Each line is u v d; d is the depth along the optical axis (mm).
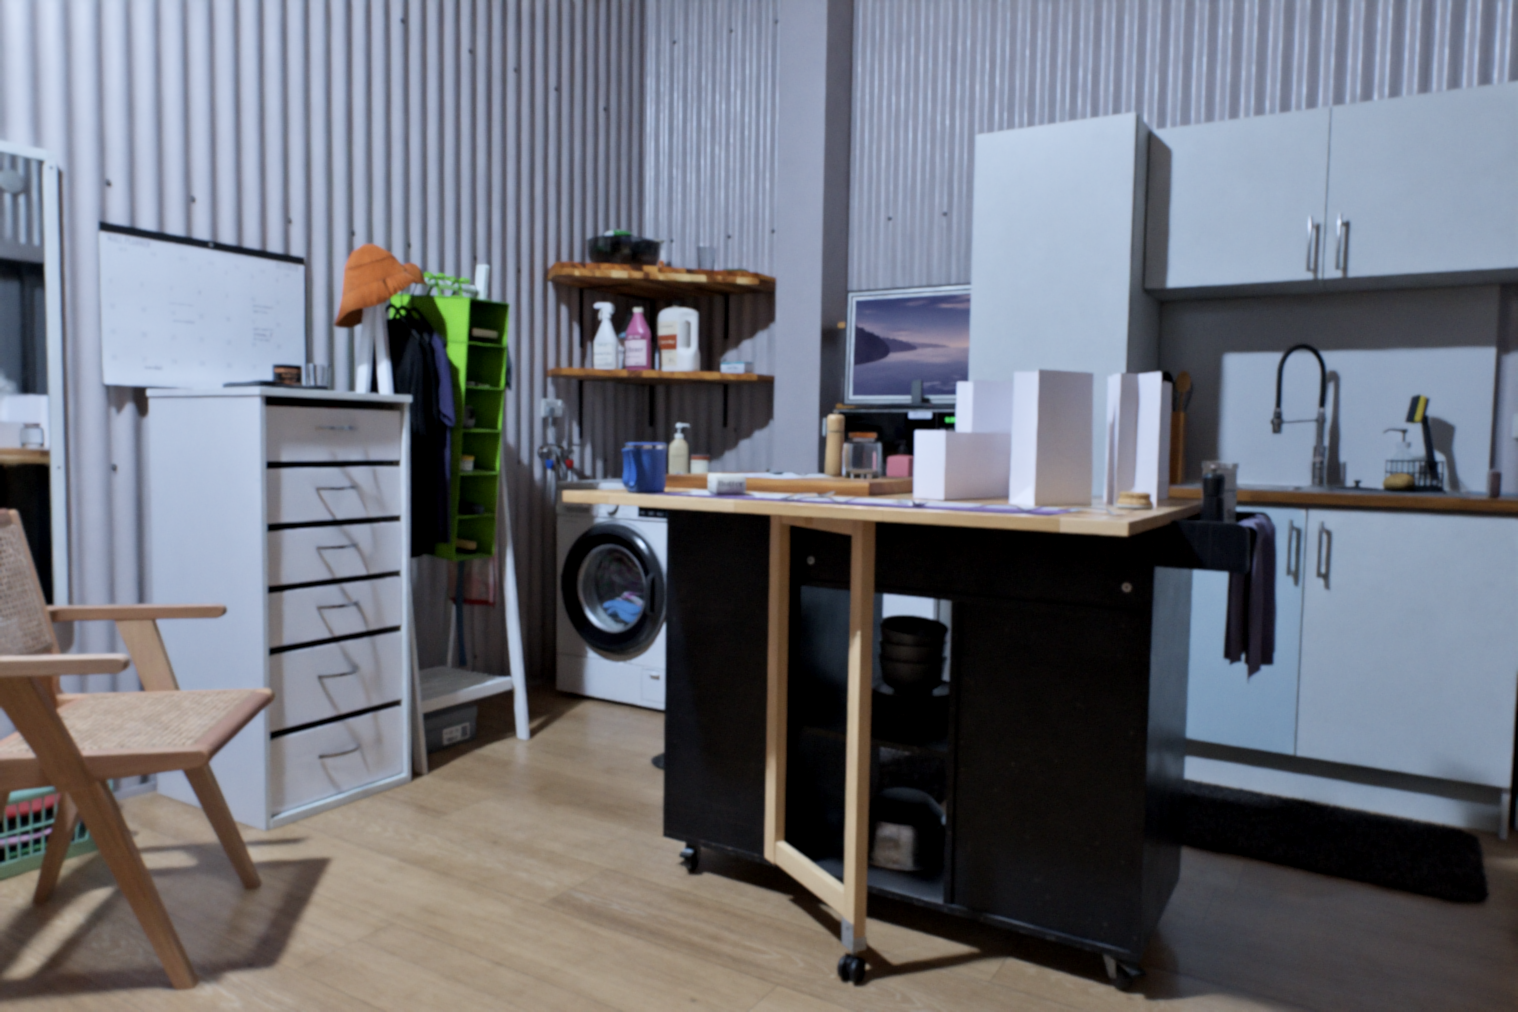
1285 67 3327
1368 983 1970
